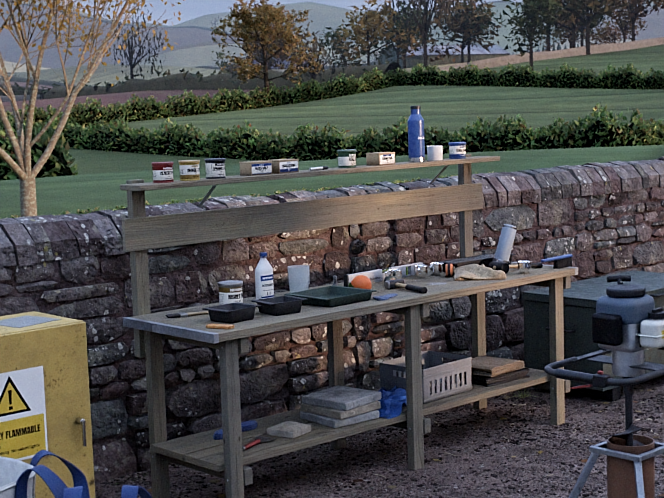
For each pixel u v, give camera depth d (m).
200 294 6.627
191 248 6.601
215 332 5.348
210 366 6.698
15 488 3.428
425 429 6.265
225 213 6.131
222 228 6.125
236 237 6.186
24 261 5.921
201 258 6.636
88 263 6.166
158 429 5.873
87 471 5.244
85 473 5.238
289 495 5.916
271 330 5.516
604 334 4.557
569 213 8.727
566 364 4.665
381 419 6.166
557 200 8.624
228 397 5.423
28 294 5.978
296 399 7.107
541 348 7.700
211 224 6.079
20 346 4.999
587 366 7.461
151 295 6.418
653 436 6.716
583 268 8.846
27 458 5.051
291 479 6.153
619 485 4.652
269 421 6.199
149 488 6.093
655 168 9.446
